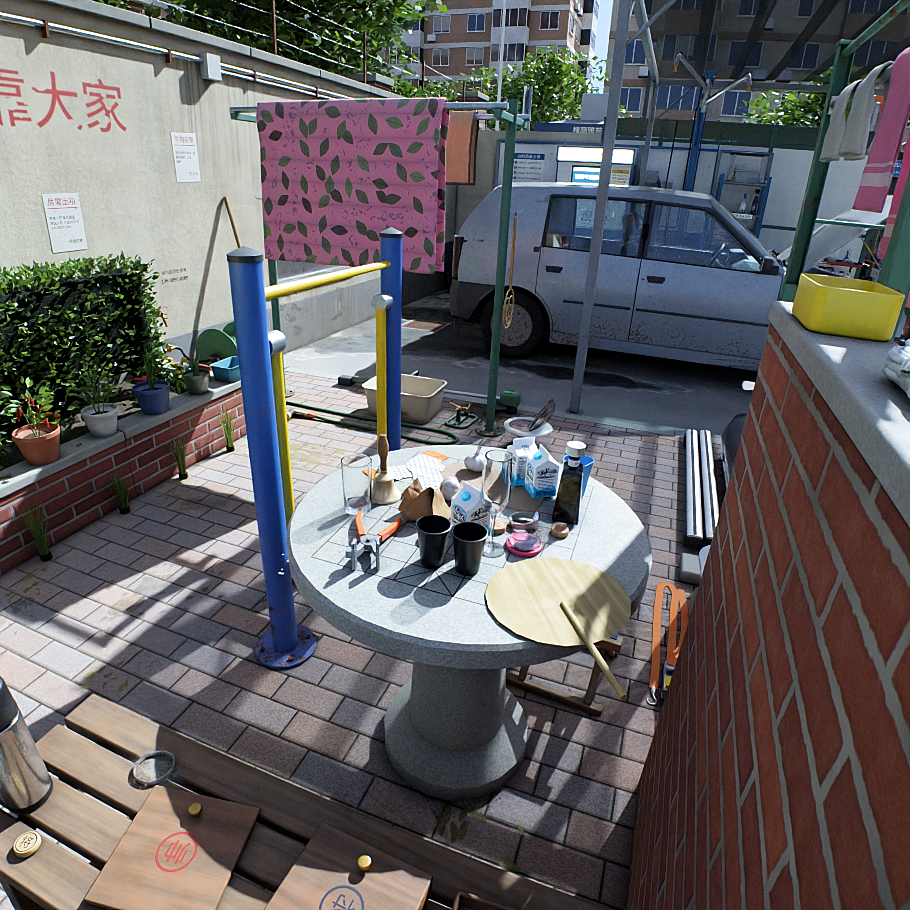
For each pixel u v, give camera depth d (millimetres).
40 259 2793
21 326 2501
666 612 2103
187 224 3655
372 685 1745
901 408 467
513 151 2891
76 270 2758
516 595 1048
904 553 360
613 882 1245
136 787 968
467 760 1430
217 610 2012
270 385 1480
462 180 3227
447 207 7758
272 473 1567
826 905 349
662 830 985
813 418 619
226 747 1520
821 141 1668
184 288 3742
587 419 3825
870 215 4089
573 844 1324
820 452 574
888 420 438
